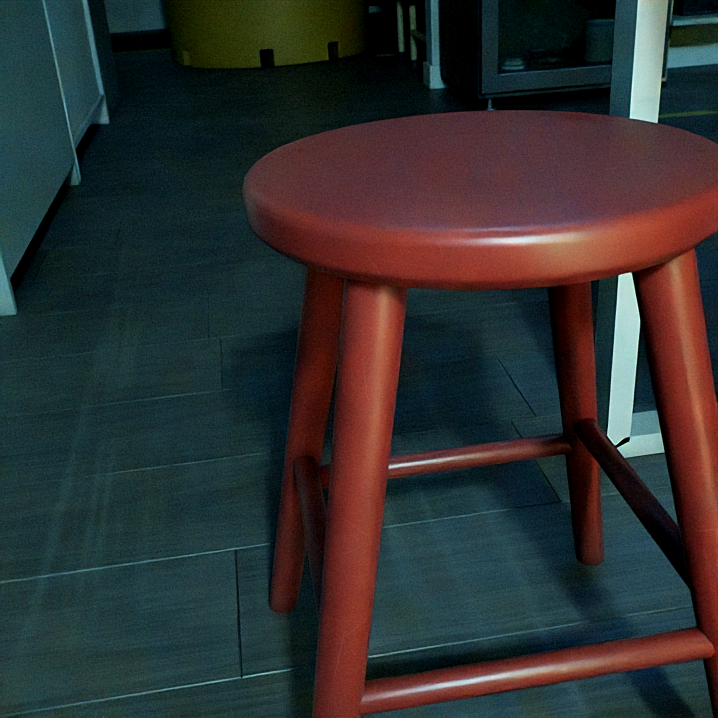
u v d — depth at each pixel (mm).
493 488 1023
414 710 746
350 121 2877
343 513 508
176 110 3223
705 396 518
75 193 2282
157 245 1872
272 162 568
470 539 943
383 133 629
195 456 1121
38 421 1225
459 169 538
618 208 443
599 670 567
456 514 983
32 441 1178
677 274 493
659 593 853
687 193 458
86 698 778
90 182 2372
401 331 488
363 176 534
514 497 1005
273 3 3909
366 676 782
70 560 950
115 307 1578
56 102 2183
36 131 1919
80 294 1645
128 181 2359
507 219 439
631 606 840
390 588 882
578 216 436
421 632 826
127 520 1008
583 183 493
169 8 4160
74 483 1082
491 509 987
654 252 443
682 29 3375
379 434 496
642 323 518
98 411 1241
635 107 877
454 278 434
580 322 709
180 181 2328
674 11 3118
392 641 818
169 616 864
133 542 972
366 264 447
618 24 880
